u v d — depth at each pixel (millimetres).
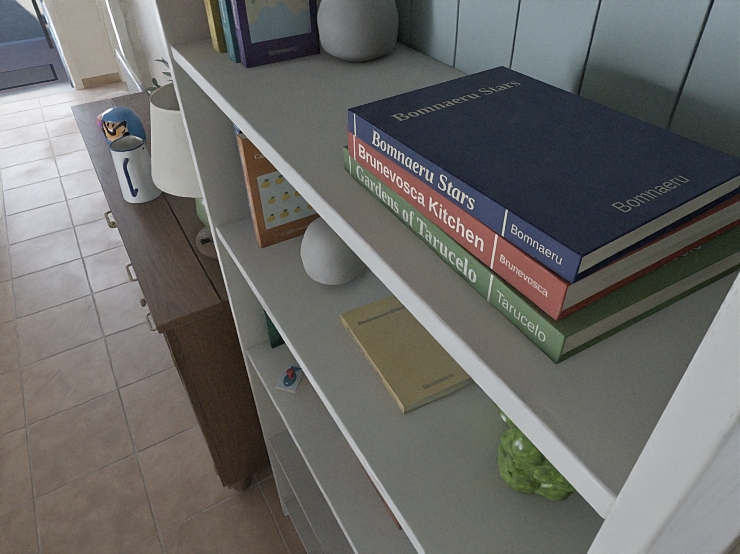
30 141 3907
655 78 475
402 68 710
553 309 310
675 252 356
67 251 2872
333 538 1256
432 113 423
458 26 676
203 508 1771
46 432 2007
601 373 313
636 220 305
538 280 313
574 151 370
